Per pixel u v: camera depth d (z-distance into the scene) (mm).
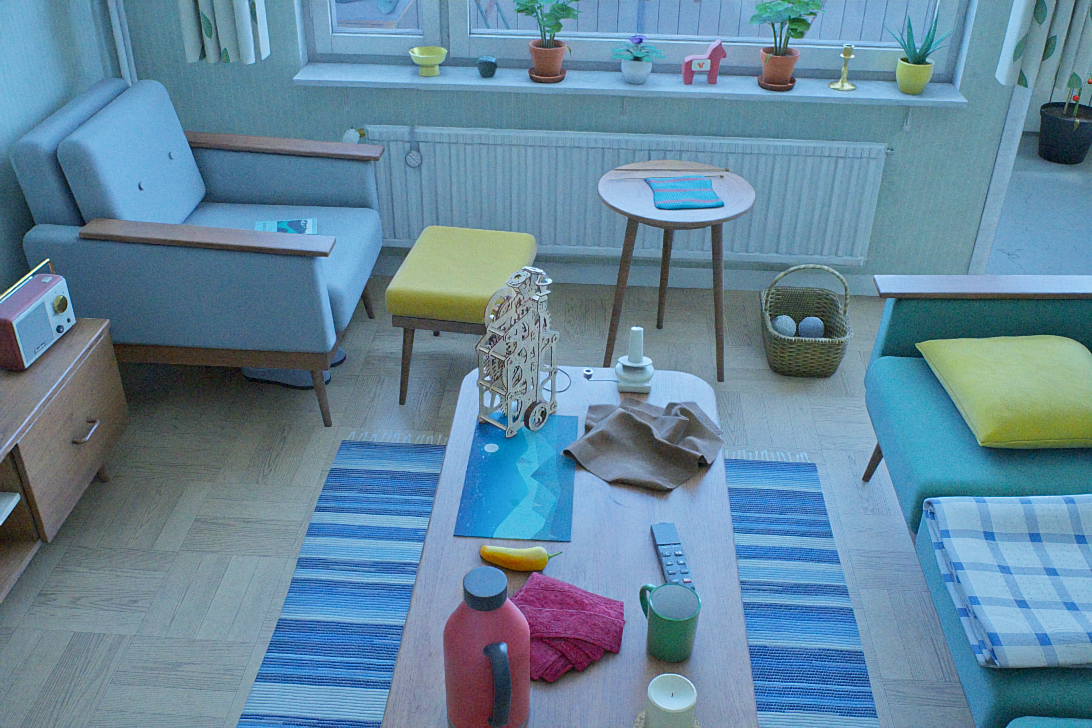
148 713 2148
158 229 2693
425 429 2999
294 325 2768
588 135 3392
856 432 3015
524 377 2081
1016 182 4620
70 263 2710
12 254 2848
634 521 1911
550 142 3406
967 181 3476
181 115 3522
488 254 3073
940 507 1988
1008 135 3372
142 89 3002
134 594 2433
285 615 2381
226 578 2482
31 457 2272
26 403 2291
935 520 2021
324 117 3496
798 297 3443
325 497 2734
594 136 3390
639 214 2867
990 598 1803
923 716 2169
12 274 2853
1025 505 1978
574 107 3426
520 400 2156
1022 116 3339
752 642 2331
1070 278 2532
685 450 2021
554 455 2070
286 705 2166
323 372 3163
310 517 2671
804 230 3521
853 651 2312
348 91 3444
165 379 3198
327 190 3271
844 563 2555
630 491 1983
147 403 3089
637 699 1570
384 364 3287
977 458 2216
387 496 2739
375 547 2574
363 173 3236
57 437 2380
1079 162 4819
